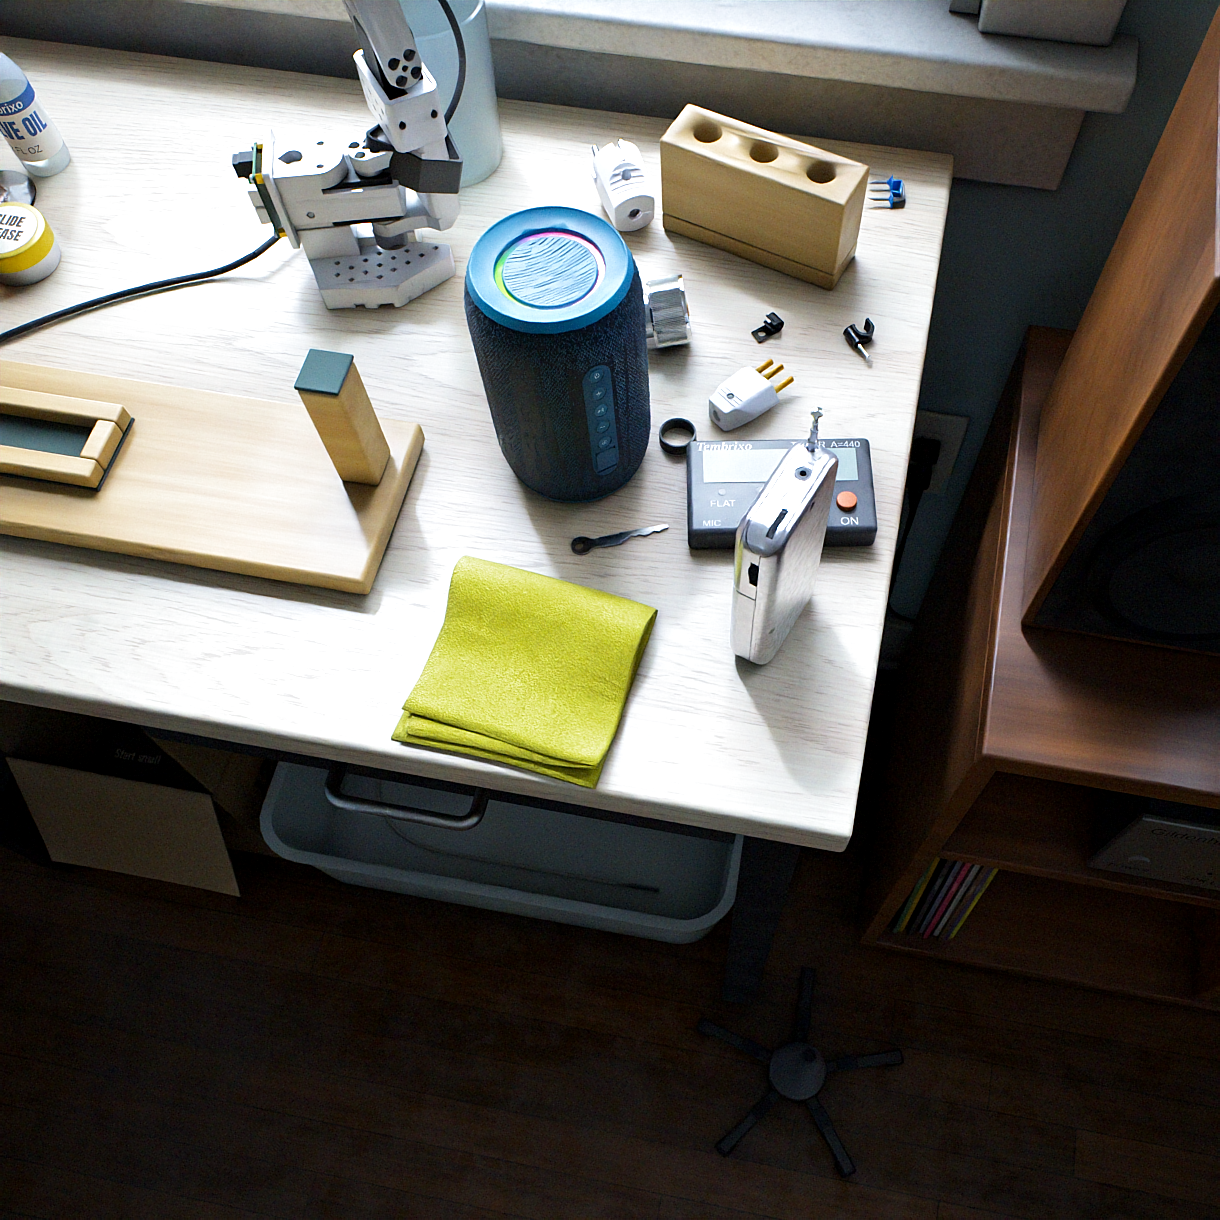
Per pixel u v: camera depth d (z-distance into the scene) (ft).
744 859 2.364
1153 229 1.817
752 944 3.101
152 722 1.904
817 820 1.758
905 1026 4.041
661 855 4.295
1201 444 1.730
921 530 3.797
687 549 1.959
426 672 1.845
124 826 3.849
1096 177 2.459
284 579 1.918
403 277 2.152
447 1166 3.875
